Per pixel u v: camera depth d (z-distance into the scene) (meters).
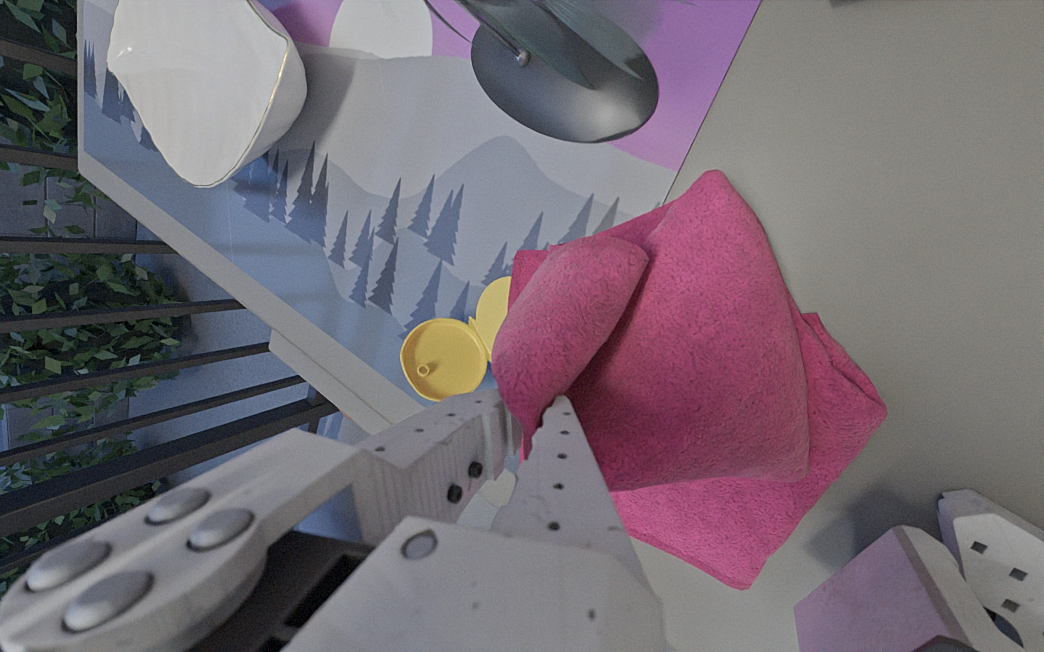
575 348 0.111
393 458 0.078
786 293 0.144
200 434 0.801
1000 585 0.124
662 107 0.161
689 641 0.189
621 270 0.124
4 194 2.190
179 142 0.268
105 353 2.089
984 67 0.121
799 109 0.143
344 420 1.128
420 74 0.212
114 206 2.577
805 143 0.143
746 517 0.163
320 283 0.271
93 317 0.559
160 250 0.585
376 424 0.286
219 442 0.806
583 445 0.083
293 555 0.053
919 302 0.135
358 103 0.234
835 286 0.145
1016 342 0.126
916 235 0.133
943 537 0.140
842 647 0.107
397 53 0.216
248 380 2.350
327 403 1.013
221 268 0.328
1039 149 0.118
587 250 0.128
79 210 2.456
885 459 0.145
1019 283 0.124
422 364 0.194
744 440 0.118
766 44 0.144
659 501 0.182
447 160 0.211
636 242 0.164
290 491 0.054
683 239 0.136
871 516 0.150
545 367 0.105
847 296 0.144
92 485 0.648
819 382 0.136
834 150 0.140
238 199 0.301
